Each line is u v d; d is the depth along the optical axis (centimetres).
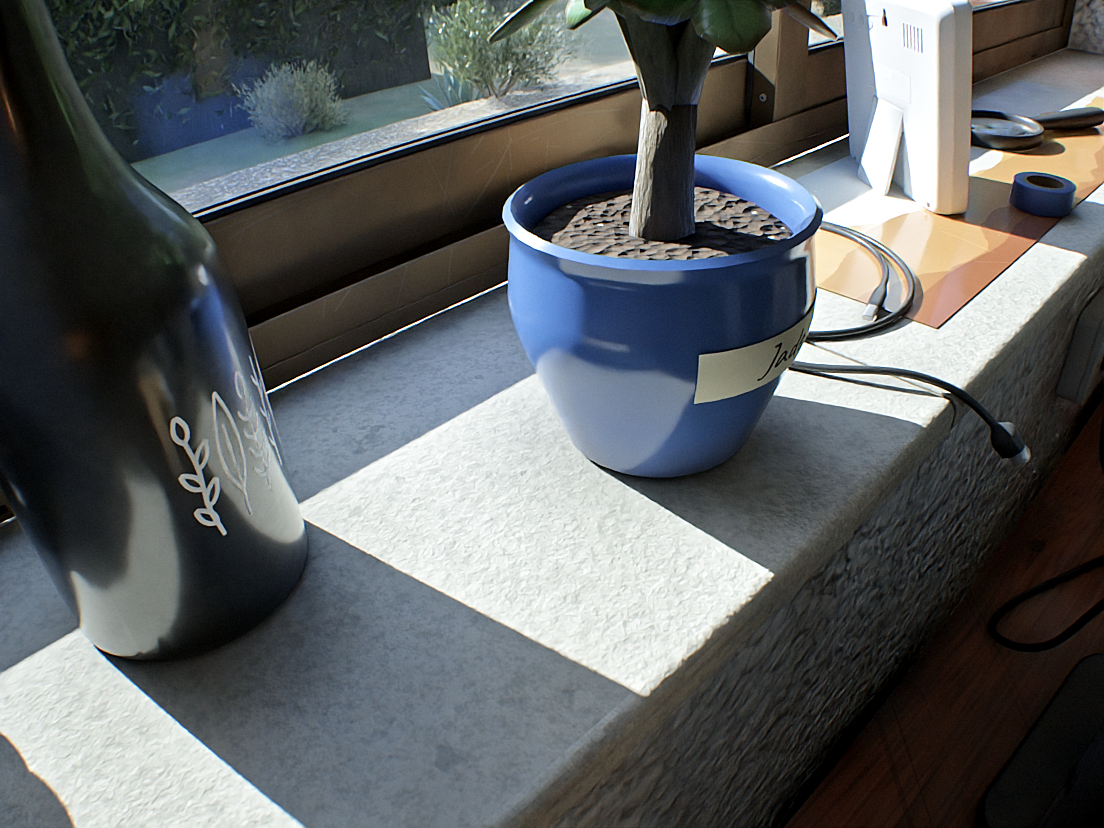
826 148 67.8
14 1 17.5
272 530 26.7
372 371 40.8
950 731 56.2
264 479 26.0
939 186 53.2
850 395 37.3
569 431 33.4
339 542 30.7
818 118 66.3
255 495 25.6
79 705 24.6
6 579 29.4
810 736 53.1
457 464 34.4
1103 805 30.5
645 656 25.9
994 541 77.6
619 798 32.9
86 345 19.7
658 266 25.6
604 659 25.8
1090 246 50.5
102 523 22.3
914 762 54.4
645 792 34.7
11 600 28.5
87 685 25.3
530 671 25.6
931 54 48.7
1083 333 66.9
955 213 54.5
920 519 50.7
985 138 66.9
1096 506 74.5
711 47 26.3
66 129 19.4
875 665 59.0
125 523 22.5
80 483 21.4
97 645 26.1
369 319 42.3
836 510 31.1
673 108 27.6
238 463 24.5
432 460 34.7
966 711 57.4
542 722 24.0
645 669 25.4
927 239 51.4
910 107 53.3
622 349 27.4
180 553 23.9
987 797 50.3
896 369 37.3
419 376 40.2
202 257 22.5
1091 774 30.8
